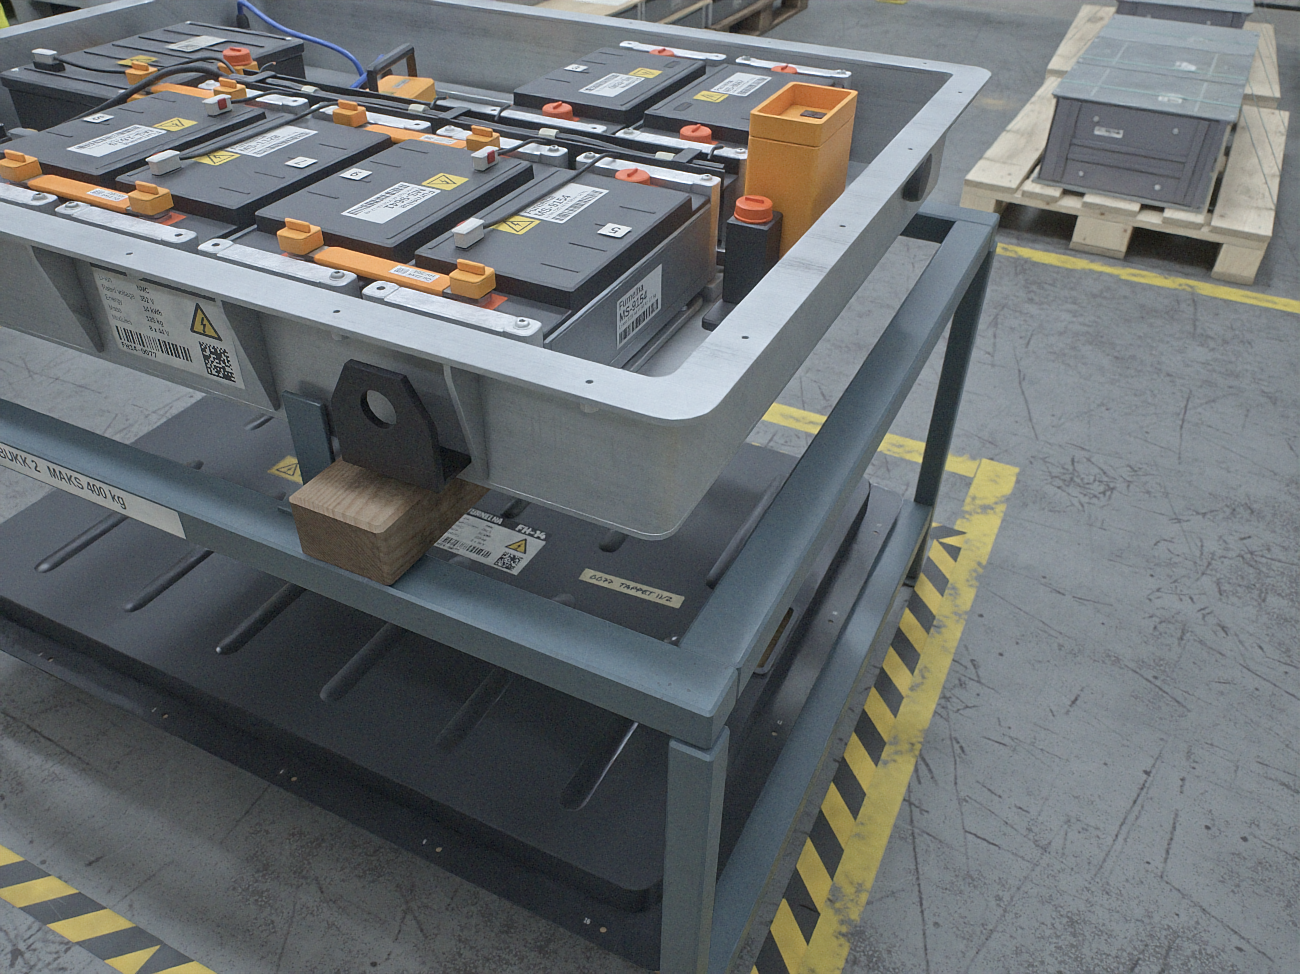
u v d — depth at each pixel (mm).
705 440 755
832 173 964
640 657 736
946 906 1297
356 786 1201
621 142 1069
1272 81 3784
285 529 844
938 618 1711
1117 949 1255
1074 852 1361
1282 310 2625
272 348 820
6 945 1239
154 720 1275
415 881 1314
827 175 951
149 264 793
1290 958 1249
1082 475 2040
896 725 1528
